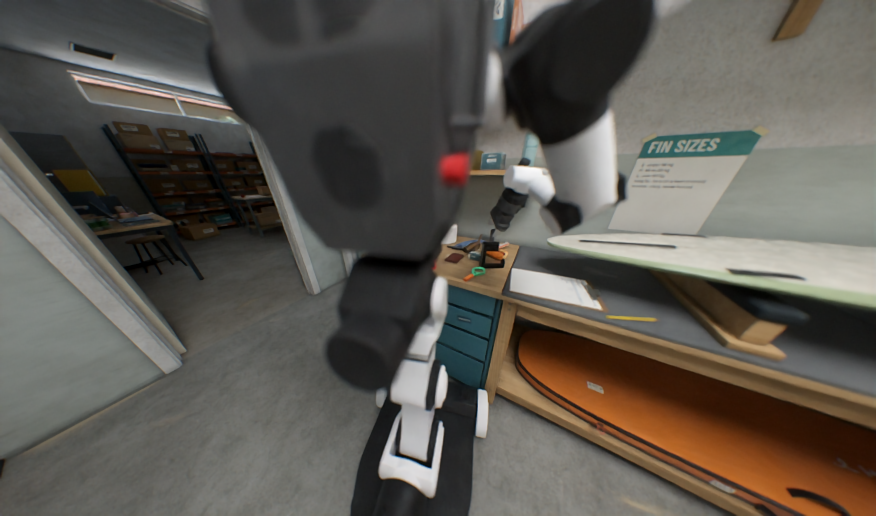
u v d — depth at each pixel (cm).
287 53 15.2
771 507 61.5
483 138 32.1
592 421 83.9
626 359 105.6
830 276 44.6
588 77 19.2
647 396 88.1
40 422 95.5
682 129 74.1
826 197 65.0
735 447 71.8
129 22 221.8
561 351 110.4
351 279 30.9
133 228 191.1
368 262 31.9
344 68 14.8
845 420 82.7
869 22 52.2
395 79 14.5
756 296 48.7
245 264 281.3
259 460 89.1
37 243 85.6
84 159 326.1
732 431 76.0
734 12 60.5
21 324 87.0
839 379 42.6
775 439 73.7
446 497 67.7
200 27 230.5
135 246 246.0
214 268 270.3
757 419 79.8
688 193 79.4
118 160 351.9
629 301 68.6
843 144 60.2
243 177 496.5
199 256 310.2
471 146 24.4
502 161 90.1
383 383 25.8
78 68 307.1
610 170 30.2
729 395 88.1
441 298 38.7
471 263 98.0
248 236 406.3
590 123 25.4
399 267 30.3
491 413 105.5
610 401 86.4
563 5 17.1
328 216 24.2
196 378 125.1
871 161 59.1
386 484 59.6
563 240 81.0
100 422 103.3
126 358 113.3
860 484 63.0
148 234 396.4
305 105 17.1
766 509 61.4
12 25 224.5
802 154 64.1
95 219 177.4
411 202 20.3
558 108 21.6
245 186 478.0
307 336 156.4
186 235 385.6
